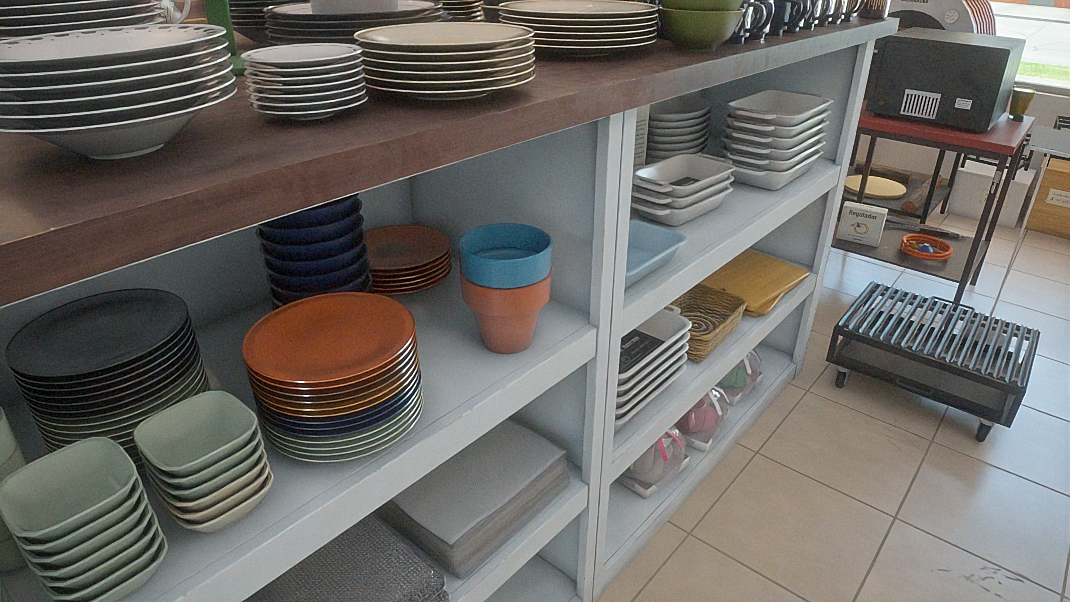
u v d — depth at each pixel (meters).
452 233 1.297
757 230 1.518
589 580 1.410
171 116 0.512
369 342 0.809
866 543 1.626
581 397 1.219
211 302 1.085
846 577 1.537
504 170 1.136
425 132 0.627
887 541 1.630
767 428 2.024
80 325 0.784
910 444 1.953
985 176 3.468
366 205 1.268
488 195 1.186
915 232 2.847
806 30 1.411
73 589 0.598
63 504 0.591
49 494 0.599
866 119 2.421
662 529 1.675
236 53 0.990
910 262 2.575
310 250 0.927
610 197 0.987
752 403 2.031
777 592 1.504
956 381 2.055
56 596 0.561
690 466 1.787
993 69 2.145
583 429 1.249
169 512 0.674
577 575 1.401
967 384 2.040
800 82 1.918
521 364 0.991
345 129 0.630
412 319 0.839
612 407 1.220
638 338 1.487
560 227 1.097
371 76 0.719
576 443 1.279
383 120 0.661
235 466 0.678
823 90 1.883
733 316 1.651
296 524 0.716
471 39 0.779
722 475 1.846
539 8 1.116
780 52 1.201
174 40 0.593
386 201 1.302
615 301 1.100
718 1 1.022
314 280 0.948
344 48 0.685
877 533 1.654
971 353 2.198
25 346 0.729
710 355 1.649
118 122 0.481
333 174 0.564
